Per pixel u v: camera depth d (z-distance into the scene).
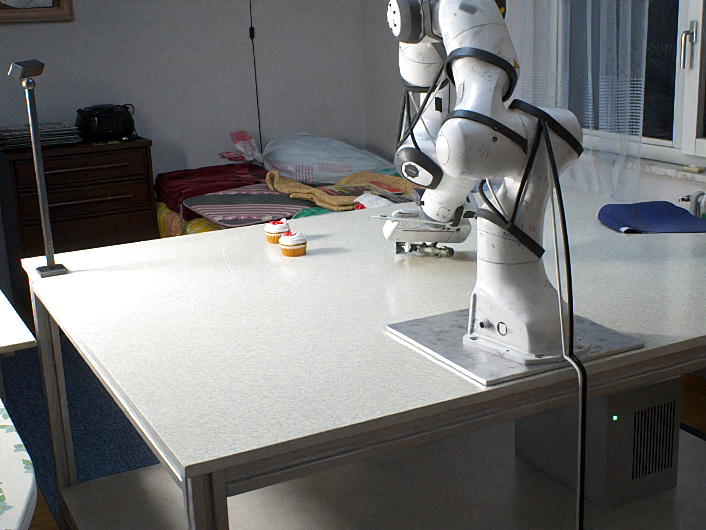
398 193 4.082
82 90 4.629
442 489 2.420
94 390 3.743
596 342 1.660
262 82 5.046
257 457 1.343
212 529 1.359
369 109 5.314
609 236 2.388
